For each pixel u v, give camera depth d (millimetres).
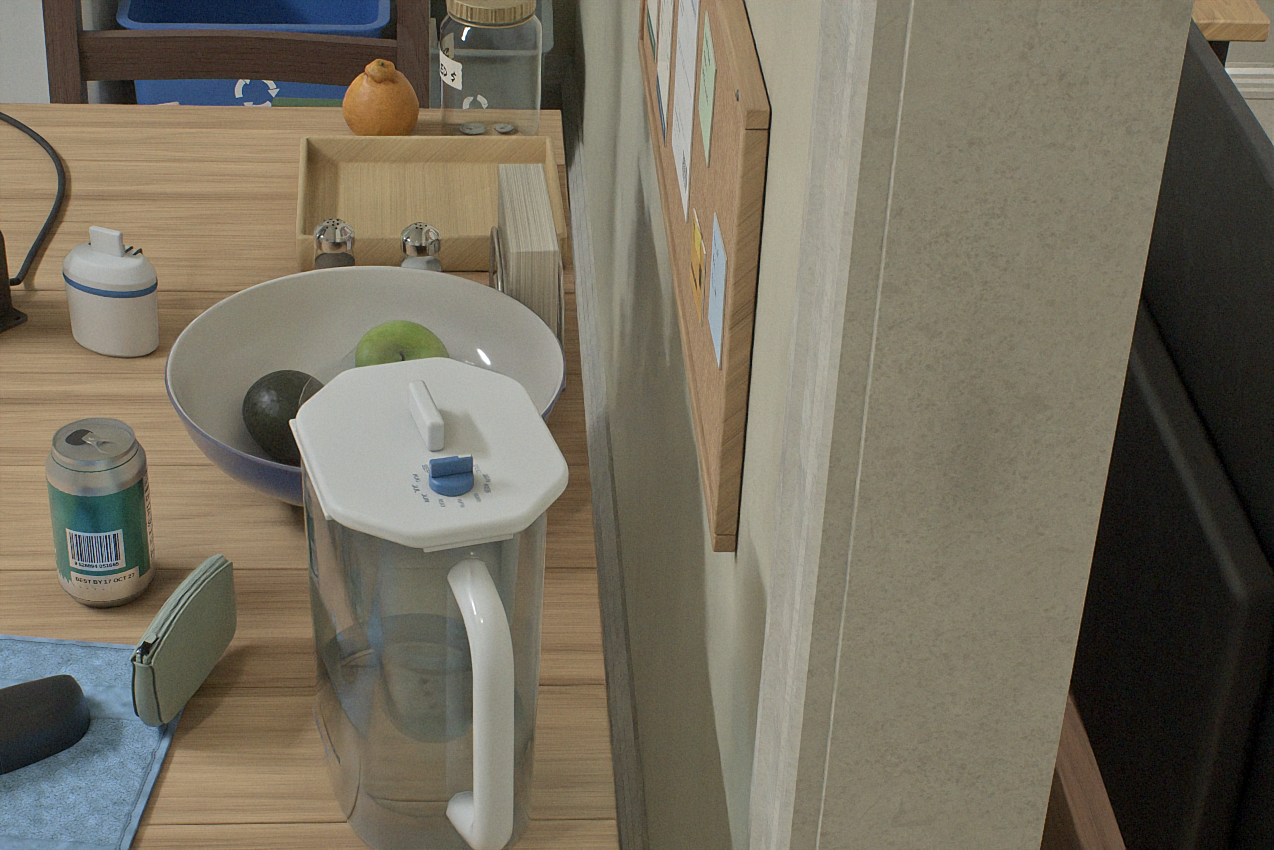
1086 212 981
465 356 1822
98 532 1574
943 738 1134
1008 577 1083
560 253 2026
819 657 1108
